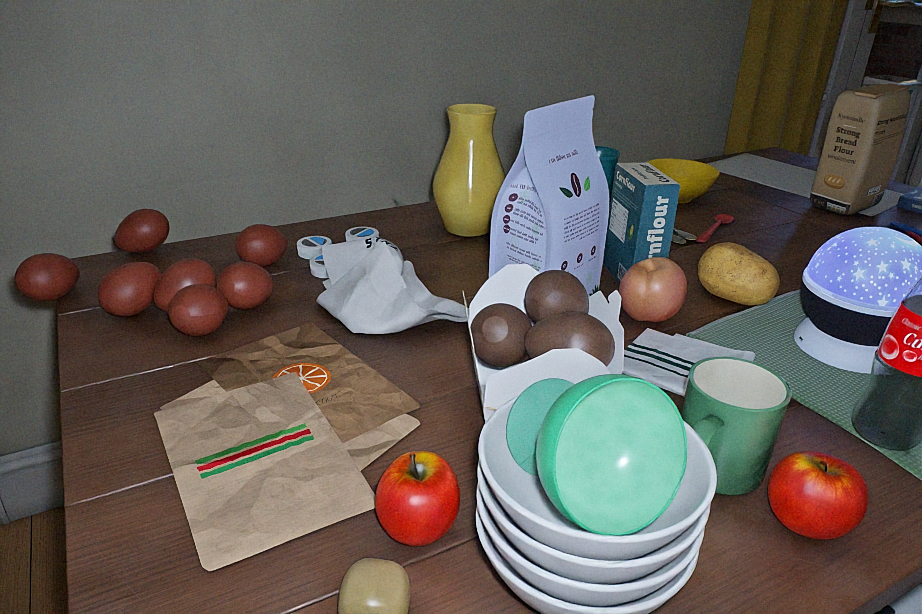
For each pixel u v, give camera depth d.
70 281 0.855
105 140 1.308
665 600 0.410
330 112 1.494
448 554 0.514
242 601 0.474
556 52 1.702
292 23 1.379
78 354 0.751
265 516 0.543
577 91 1.782
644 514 0.417
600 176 0.811
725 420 0.538
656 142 1.991
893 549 0.526
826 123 2.572
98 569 0.496
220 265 0.962
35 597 1.348
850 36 2.430
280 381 0.704
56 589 1.366
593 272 0.848
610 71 1.805
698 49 1.917
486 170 1.015
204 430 0.634
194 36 1.306
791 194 1.291
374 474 0.590
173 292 0.809
